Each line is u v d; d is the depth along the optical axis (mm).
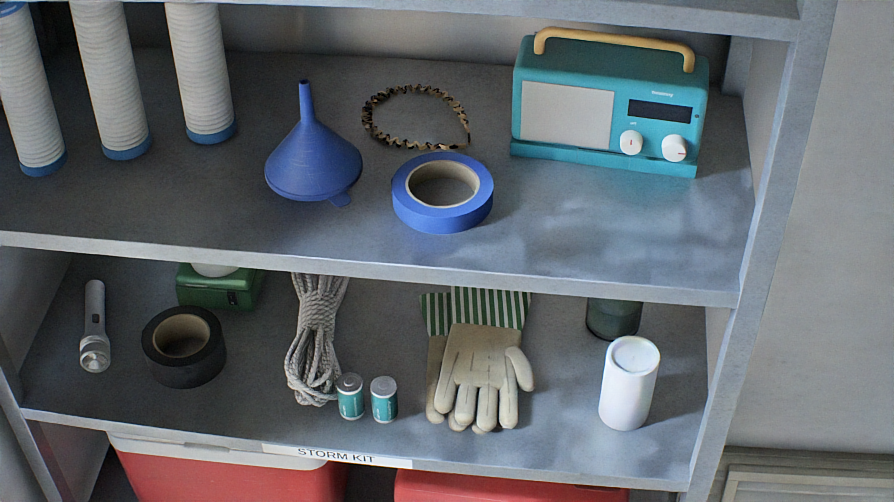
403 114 1383
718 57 1418
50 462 1608
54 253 1695
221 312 1627
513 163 1312
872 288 1660
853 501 1949
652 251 1203
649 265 1188
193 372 1504
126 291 1660
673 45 1208
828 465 1928
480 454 1440
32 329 1633
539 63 1242
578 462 1427
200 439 1477
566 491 1654
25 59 1203
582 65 1238
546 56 1251
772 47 1393
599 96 1234
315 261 1207
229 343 1584
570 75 1229
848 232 1590
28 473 1638
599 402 1482
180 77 1289
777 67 1413
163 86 1440
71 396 1513
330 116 1383
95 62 1229
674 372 1532
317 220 1247
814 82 959
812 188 1543
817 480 1918
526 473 1428
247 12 1469
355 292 1653
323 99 1409
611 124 1259
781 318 1733
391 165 1313
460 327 1568
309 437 1463
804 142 1007
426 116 1380
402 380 1532
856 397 1842
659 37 1411
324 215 1252
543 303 1631
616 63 1241
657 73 1227
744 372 1238
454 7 964
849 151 1488
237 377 1538
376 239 1223
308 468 1621
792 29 927
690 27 943
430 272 1195
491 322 1575
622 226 1232
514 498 1650
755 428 1932
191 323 1569
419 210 1218
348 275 1215
